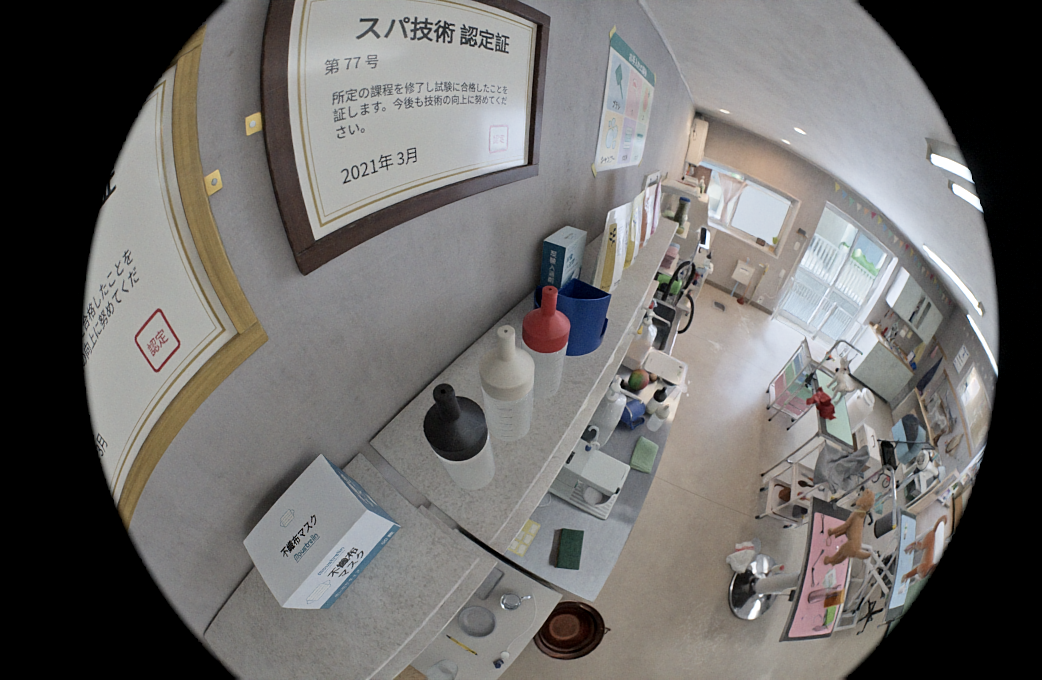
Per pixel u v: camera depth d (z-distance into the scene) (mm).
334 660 96
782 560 1139
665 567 1308
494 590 708
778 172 2360
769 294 3346
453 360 473
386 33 121
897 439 1167
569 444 700
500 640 561
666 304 1983
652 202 763
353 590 187
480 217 381
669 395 1326
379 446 338
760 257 3163
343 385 279
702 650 775
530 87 311
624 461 1069
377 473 309
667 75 868
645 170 1139
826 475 947
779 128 1382
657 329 2075
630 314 590
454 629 571
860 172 912
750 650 633
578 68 378
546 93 354
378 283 278
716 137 2602
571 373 464
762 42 331
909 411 1613
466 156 294
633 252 705
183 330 87
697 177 3100
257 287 152
